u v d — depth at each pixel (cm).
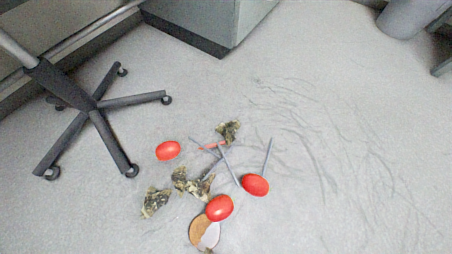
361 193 44.9
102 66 70.7
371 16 92.3
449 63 61.7
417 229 39.8
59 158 49.9
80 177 47.1
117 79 66.8
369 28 85.9
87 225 40.9
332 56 73.9
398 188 45.3
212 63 71.3
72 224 40.9
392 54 75.3
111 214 42.4
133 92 63.3
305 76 67.6
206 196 42.6
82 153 50.9
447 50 77.9
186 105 60.3
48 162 43.4
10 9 42.8
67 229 40.3
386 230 40.1
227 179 47.3
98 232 40.2
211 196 45.0
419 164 48.7
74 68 70.2
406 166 48.5
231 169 47.1
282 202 44.1
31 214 41.6
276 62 71.7
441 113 58.3
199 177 47.6
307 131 54.9
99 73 68.5
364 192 45.0
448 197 43.4
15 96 57.3
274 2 72.9
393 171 47.8
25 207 42.5
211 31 61.8
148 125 56.1
